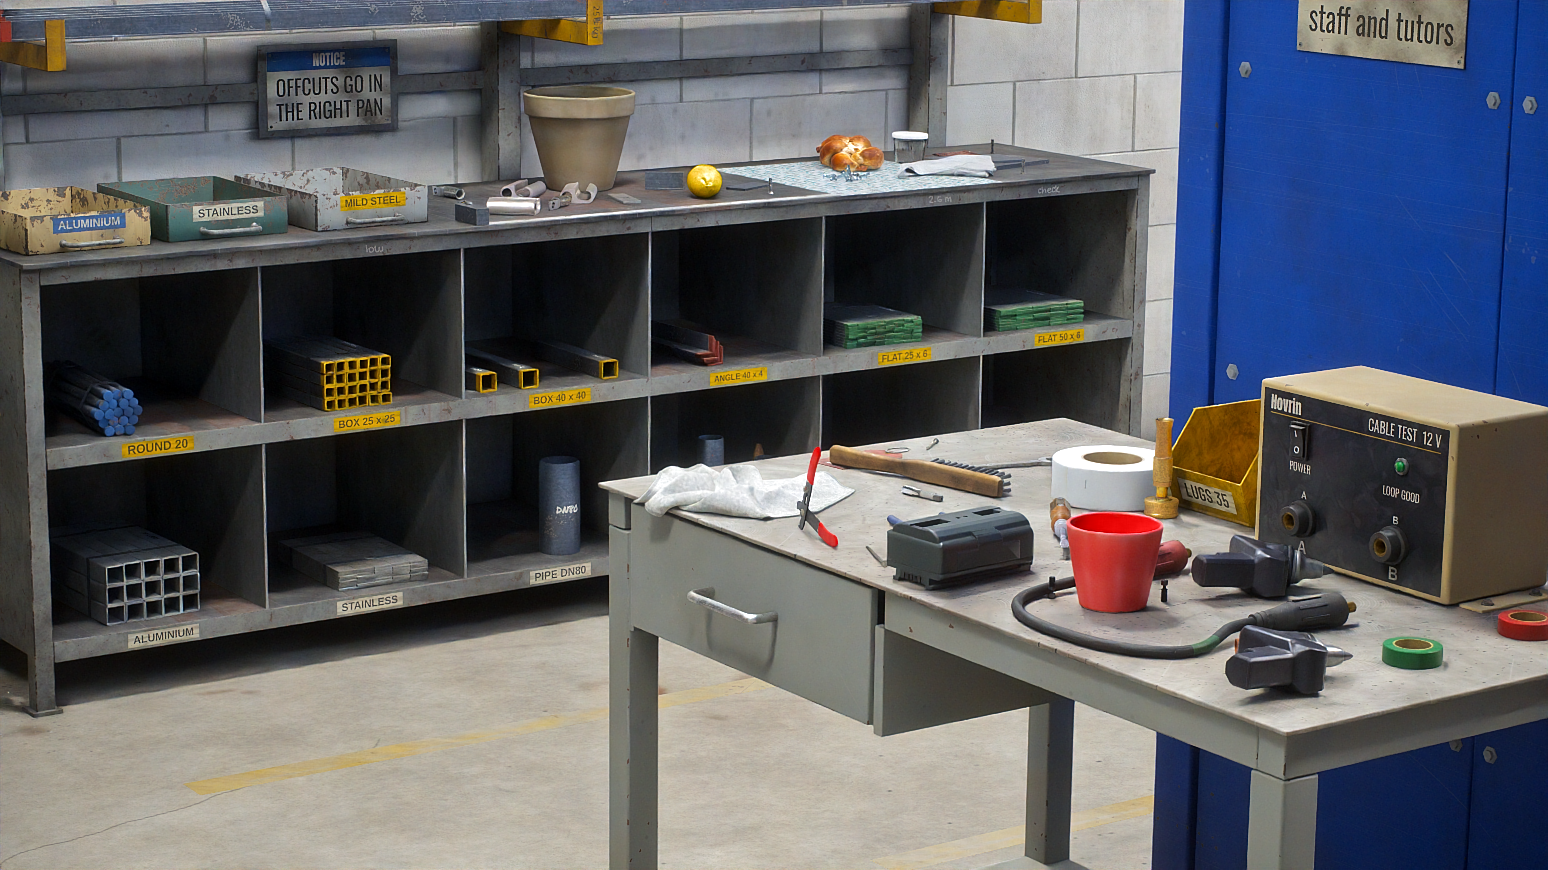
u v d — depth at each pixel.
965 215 7.267
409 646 6.588
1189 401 4.473
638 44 7.397
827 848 5.398
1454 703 3.291
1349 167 4.177
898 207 7.058
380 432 6.828
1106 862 5.345
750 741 5.979
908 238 7.455
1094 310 7.661
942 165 7.331
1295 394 3.763
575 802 5.620
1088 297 7.674
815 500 4.081
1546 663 3.389
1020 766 5.849
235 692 6.253
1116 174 7.386
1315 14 4.192
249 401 6.290
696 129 7.532
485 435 7.232
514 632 6.702
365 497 6.921
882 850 5.391
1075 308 7.470
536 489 7.212
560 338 7.048
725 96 7.563
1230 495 3.976
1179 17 8.343
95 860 5.299
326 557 6.575
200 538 6.561
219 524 6.475
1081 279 7.688
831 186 7.084
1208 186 4.391
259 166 6.897
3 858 5.303
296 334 6.909
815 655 3.817
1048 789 4.664
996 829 5.503
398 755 5.871
